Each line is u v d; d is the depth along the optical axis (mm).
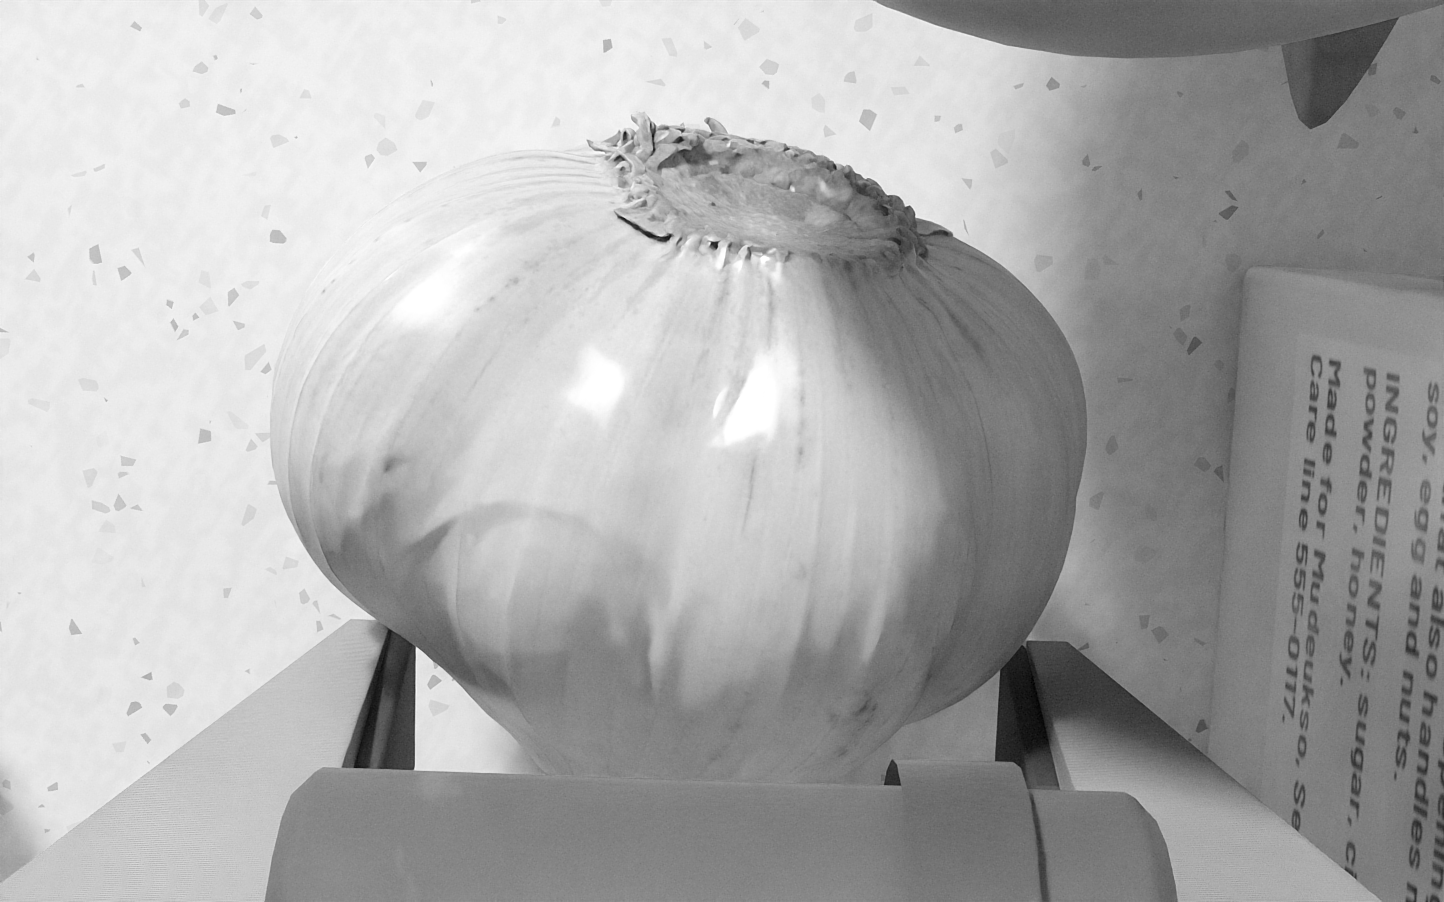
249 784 249
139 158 301
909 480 257
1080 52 234
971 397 266
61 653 304
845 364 259
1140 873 154
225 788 248
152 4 300
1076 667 287
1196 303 315
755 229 272
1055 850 156
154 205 302
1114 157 313
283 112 303
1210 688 319
